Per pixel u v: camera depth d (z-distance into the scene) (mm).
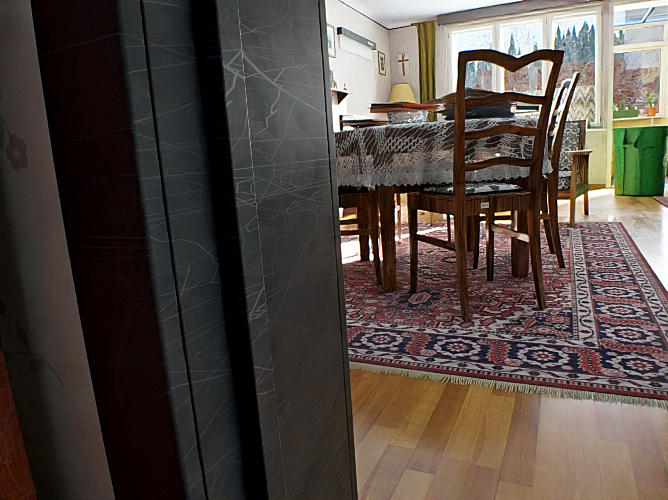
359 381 1491
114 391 209
